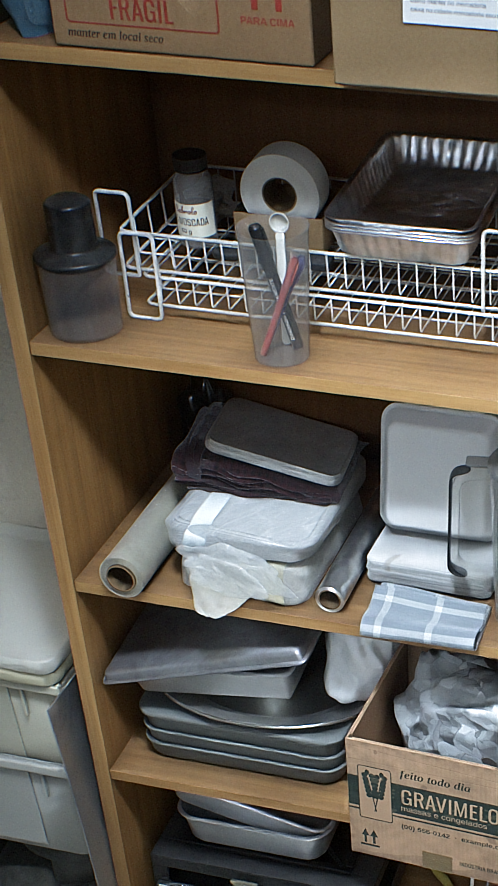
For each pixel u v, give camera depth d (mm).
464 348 2045
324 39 1753
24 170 1979
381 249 1962
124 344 2053
